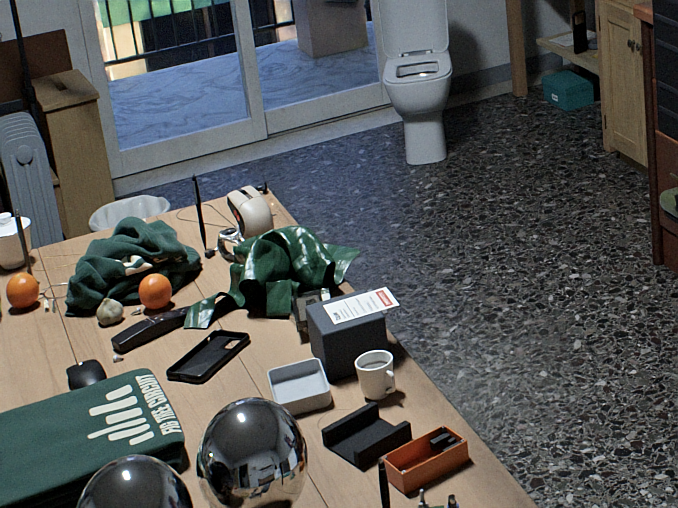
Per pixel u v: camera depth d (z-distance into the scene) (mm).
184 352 2353
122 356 2361
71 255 2786
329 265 2509
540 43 6212
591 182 5217
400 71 5594
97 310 2479
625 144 5225
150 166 5790
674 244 4413
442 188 5306
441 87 5389
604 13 5162
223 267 2661
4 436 2079
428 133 5522
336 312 2244
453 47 6298
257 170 5683
